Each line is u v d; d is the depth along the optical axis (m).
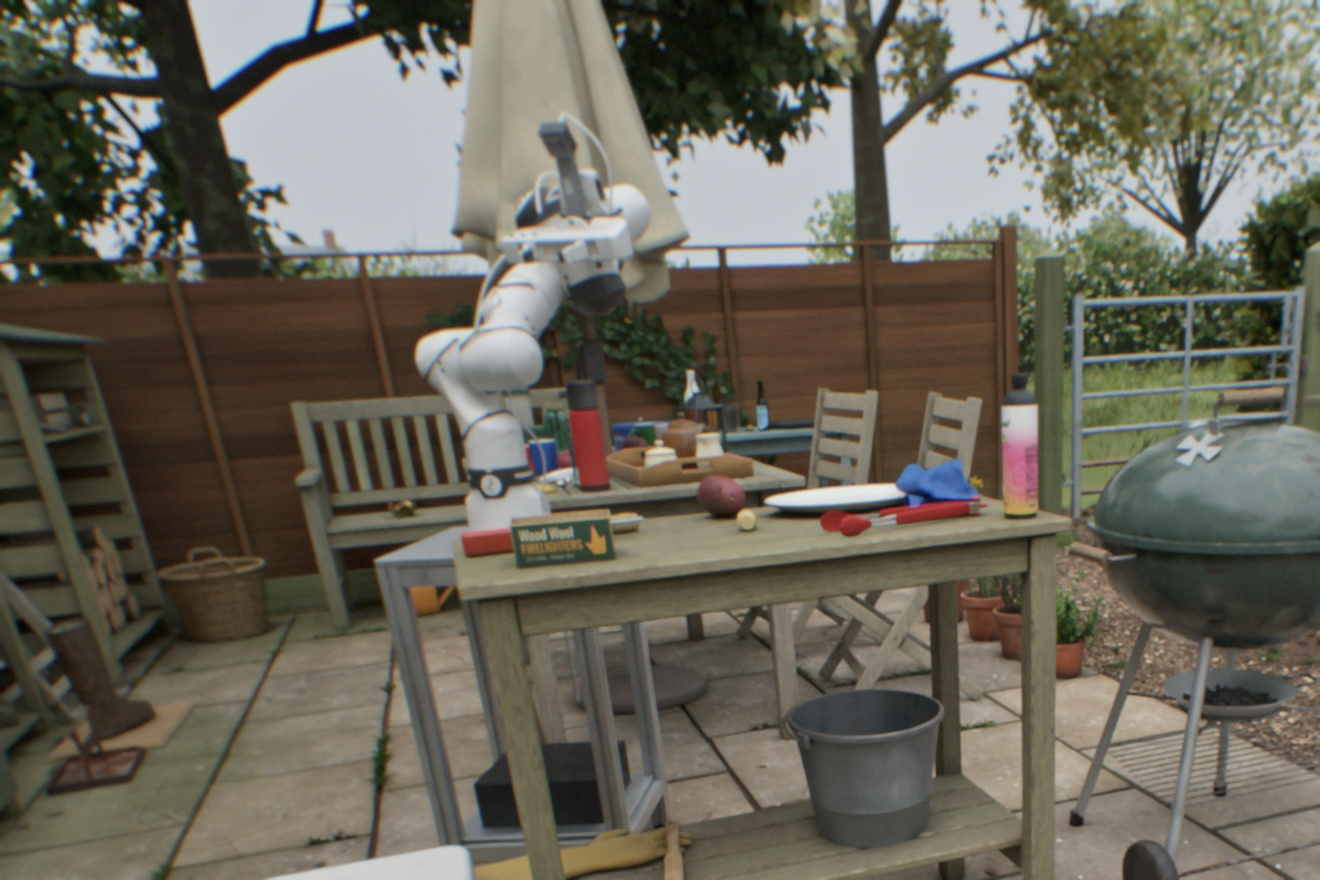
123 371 4.782
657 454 2.958
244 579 4.749
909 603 3.347
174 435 4.933
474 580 1.486
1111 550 2.117
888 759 1.889
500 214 3.022
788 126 6.910
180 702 3.957
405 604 2.129
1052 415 6.219
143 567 4.856
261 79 6.269
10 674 4.077
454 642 4.591
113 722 3.561
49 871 2.660
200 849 2.736
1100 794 2.813
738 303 5.589
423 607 5.079
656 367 5.553
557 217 1.839
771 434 5.245
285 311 4.917
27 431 3.807
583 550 1.565
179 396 4.886
